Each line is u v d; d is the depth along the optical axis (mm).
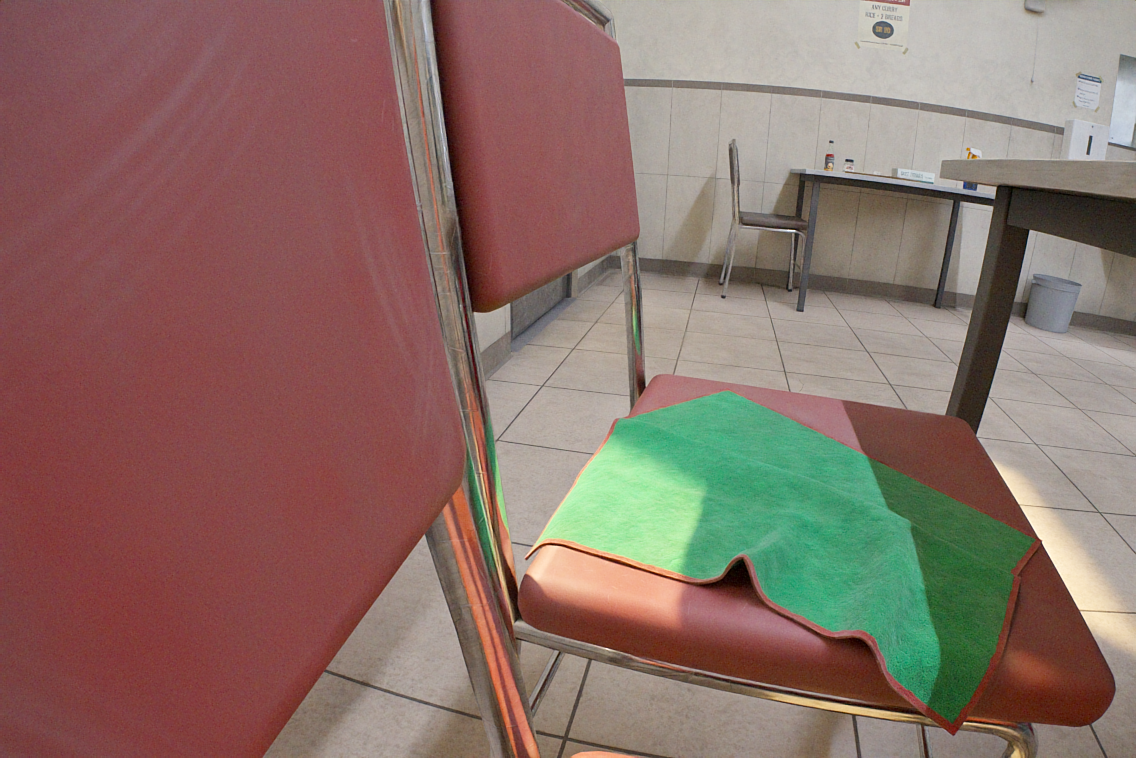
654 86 3258
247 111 70
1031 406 1830
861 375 2058
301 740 661
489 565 180
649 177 3487
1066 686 252
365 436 100
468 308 298
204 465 64
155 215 57
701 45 3099
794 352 2280
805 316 2848
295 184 82
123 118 51
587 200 440
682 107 3273
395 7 241
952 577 331
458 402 162
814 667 294
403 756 660
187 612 59
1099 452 1492
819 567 351
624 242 545
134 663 51
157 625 55
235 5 65
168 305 59
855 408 599
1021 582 329
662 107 3299
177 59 57
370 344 102
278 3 74
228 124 67
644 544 374
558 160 383
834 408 597
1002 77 2732
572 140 408
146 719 51
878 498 428
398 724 706
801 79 3046
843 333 2587
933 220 3167
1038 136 2800
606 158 486
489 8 284
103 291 51
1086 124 2605
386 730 694
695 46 3109
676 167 3425
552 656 596
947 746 660
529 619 347
